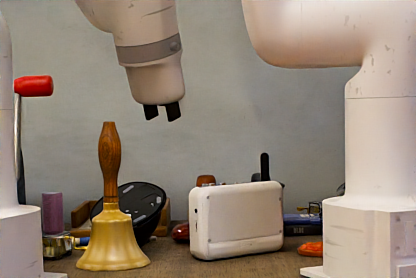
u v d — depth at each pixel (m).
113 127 0.997
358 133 0.848
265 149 1.395
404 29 0.819
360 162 0.849
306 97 1.383
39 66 1.394
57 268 1.006
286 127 1.390
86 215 1.350
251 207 1.037
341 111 1.383
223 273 0.945
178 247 1.127
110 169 0.998
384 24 0.821
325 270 0.882
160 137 1.400
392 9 0.820
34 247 0.881
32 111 1.403
